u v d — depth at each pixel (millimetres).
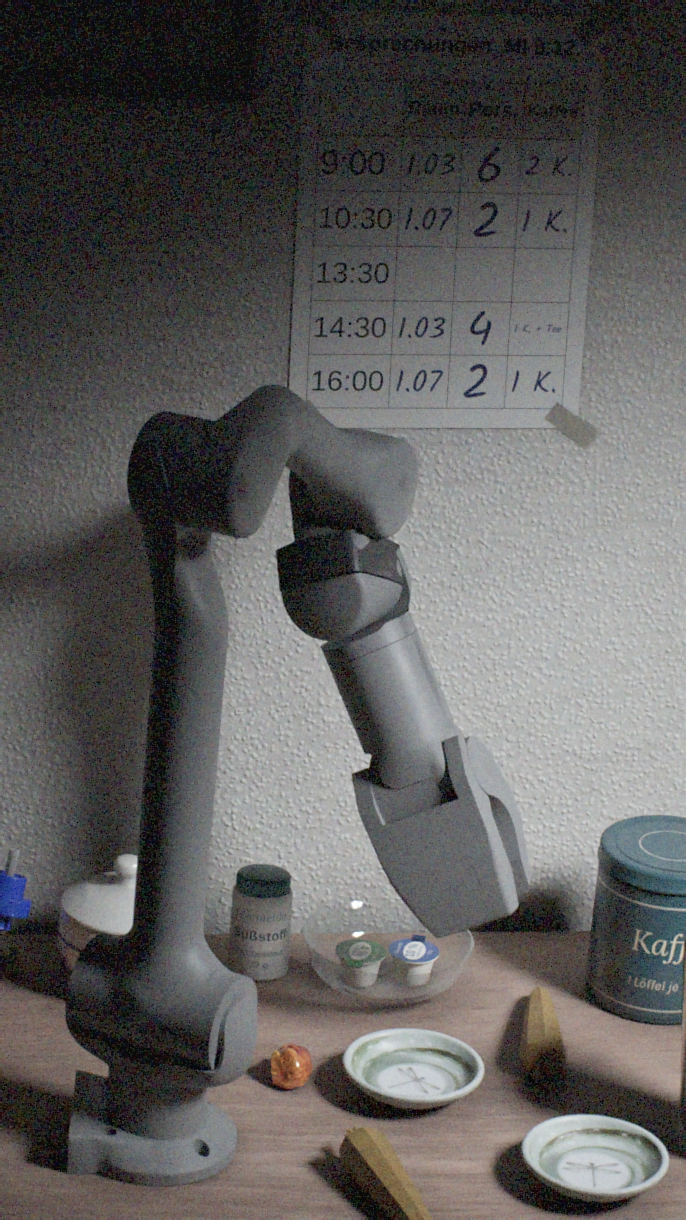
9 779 2110
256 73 1949
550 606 2123
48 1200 1799
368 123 1972
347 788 2152
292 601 1937
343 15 1942
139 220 1974
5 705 2089
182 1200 1810
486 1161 1879
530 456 2078
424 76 1965
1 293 1978
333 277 2008
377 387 2041
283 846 2162
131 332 2002
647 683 2157
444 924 1954
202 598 1737
